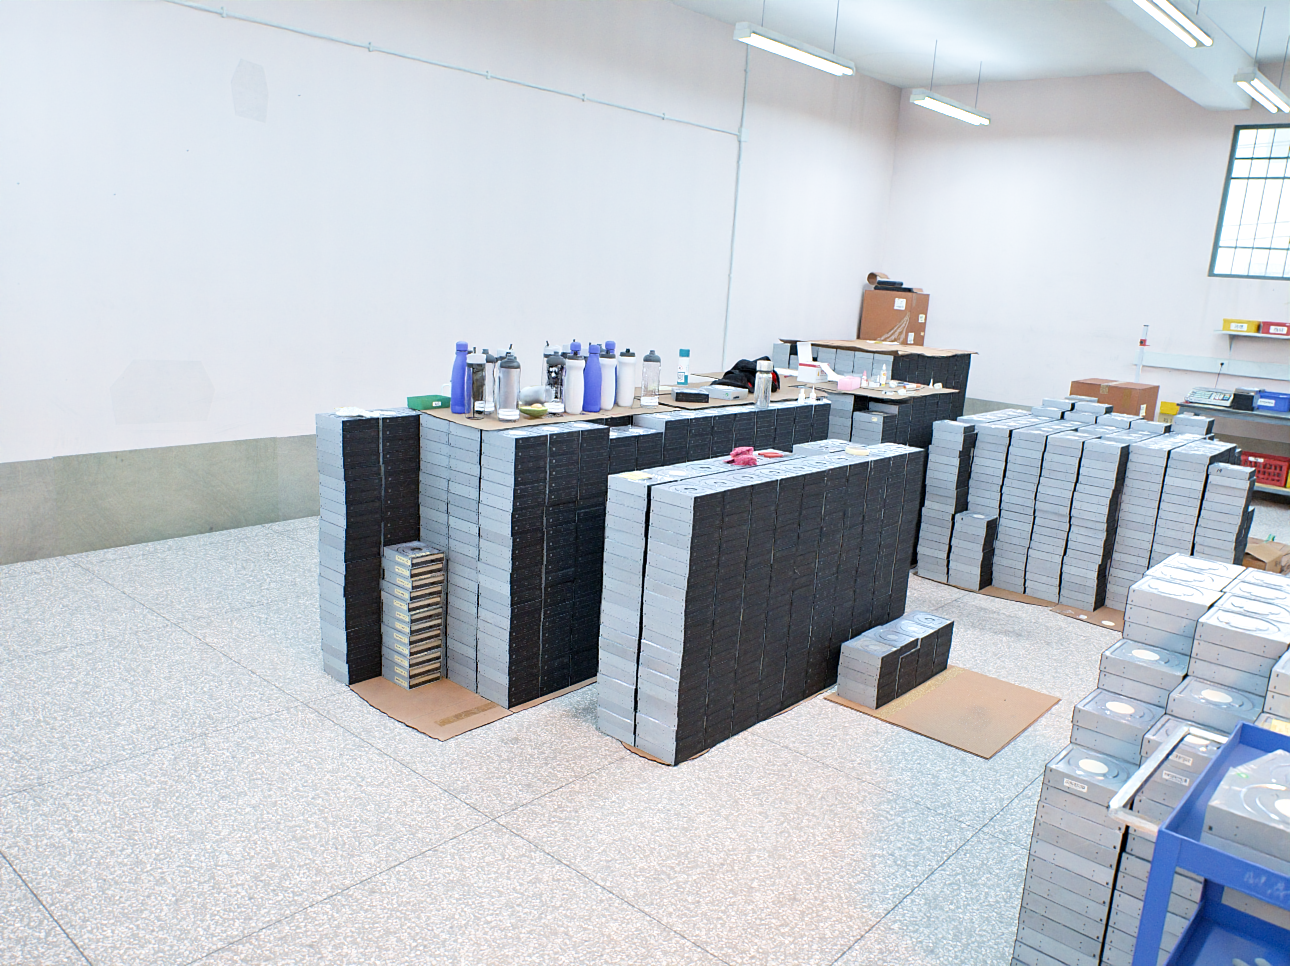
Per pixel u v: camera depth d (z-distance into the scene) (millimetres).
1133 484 4913
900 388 5397
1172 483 4804
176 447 5140
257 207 5222
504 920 2393
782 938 2394
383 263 5848
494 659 3496
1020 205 9221
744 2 7073
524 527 3372
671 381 8035
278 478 5603
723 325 8407
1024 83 9061
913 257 9971
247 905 2386
